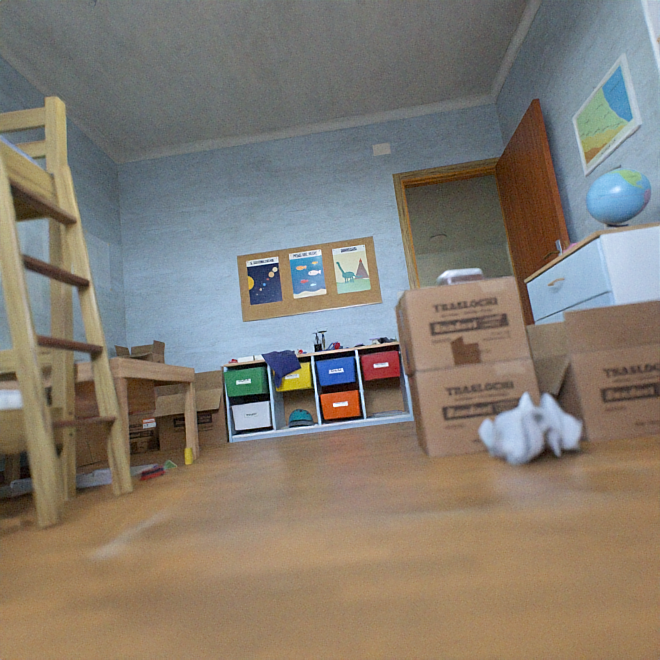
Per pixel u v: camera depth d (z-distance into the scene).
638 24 2.093
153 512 1.143
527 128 3.055
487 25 3.119
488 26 3.129
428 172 3.821
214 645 0.460
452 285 1.516
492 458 1.298
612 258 1.809
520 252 3.458
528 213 3.214
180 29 2.841
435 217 6.505
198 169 4.015
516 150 3.284
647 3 1.629
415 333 1.492
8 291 1.250
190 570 0.685
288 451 2.134
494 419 1.429
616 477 0.928
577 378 1.426
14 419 1.355
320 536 0.766
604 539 0.611
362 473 1.308
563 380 1.510
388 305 3.675
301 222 3.854
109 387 1.534
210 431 3.216
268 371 3.221
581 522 0.685
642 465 1.008
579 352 1.440
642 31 2.073
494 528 0.701
